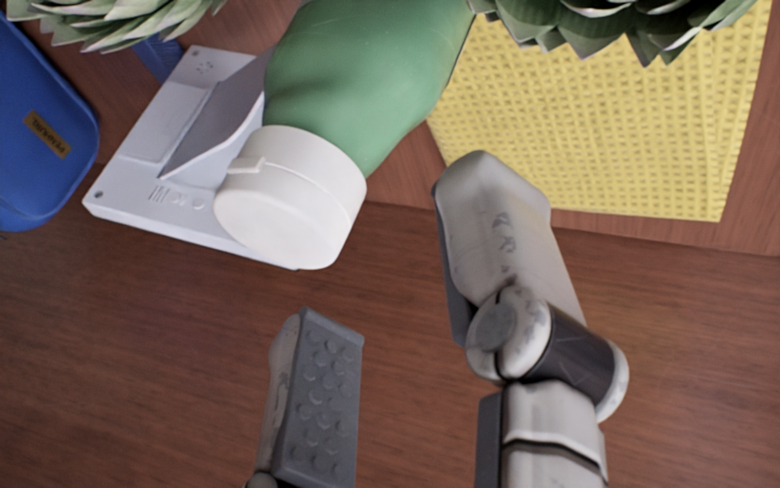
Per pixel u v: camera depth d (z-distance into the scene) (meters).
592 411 0.070
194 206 0.324
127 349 0.460
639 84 0.287
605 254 0.405
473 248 0.086
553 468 0.062
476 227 0.089
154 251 0.508
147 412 0.426
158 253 0.505
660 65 0.275
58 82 0.456
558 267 0.086
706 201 0.330
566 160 0.347
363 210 0.476
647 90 0.289
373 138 0.184
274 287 0.457
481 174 0.095
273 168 0.166
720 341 0.357
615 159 0.334
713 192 0.325
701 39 0.257
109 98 0.481
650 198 0.346
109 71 0.450
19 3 0.218
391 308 0.423
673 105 0.290
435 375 0.388
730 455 0.324
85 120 0.476
